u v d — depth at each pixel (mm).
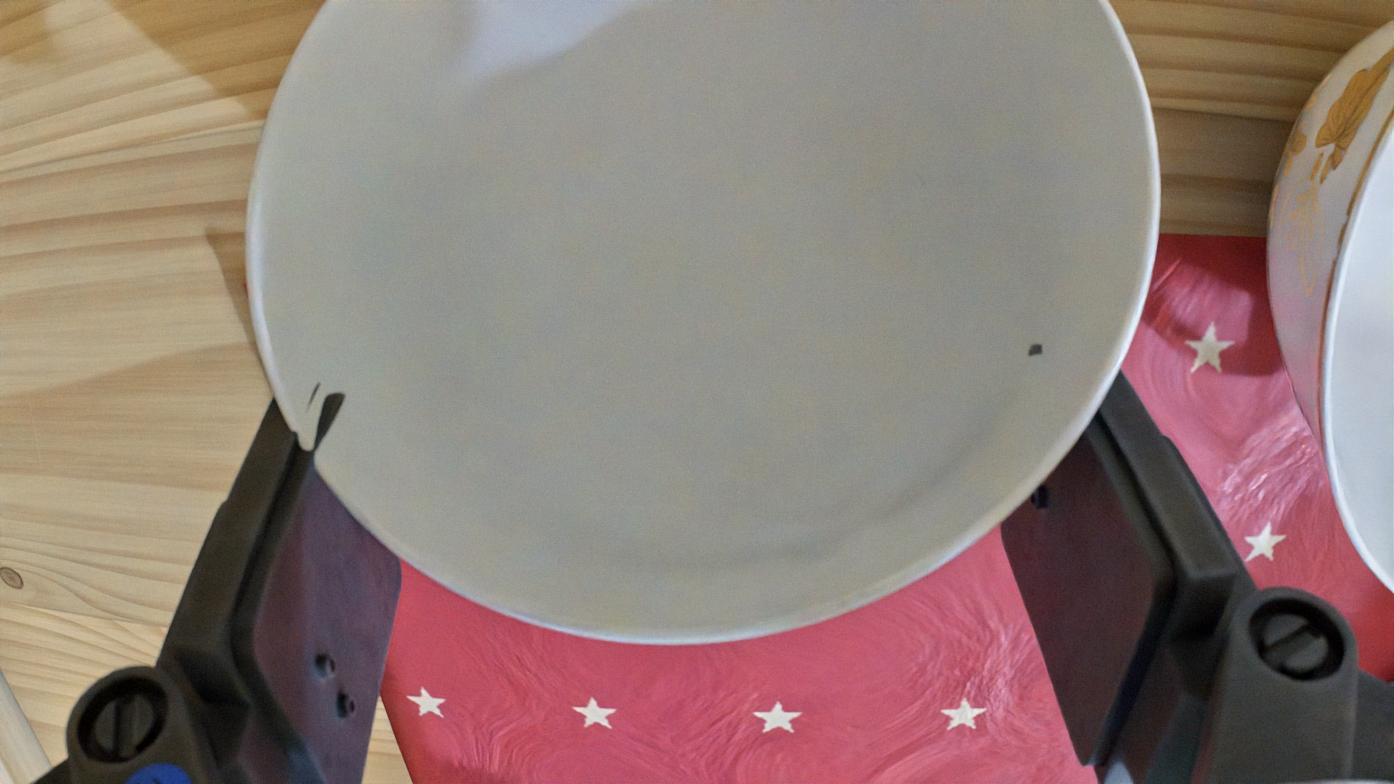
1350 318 147
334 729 92
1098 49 93
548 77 136
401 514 97
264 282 100
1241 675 69
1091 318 93
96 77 154
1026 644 192
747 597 95
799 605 88
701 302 144
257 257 100
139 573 209
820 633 194
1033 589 110
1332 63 134
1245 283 153
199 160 161
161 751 67
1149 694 83
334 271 111
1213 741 65
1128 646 83
